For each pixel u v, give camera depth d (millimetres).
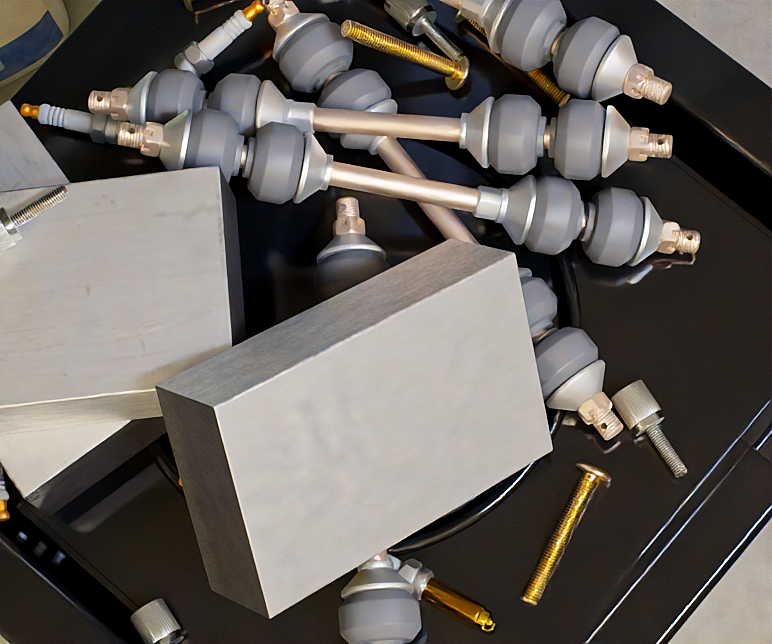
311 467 745
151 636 826
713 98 844
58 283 782
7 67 1357
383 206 879
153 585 846
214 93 840
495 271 786
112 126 878
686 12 1524
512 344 800
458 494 796
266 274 875
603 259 840
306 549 751
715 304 856
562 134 818
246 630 839
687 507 840
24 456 805
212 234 782
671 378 851
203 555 769
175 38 900
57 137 893
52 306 780
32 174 840
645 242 836
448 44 875
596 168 823
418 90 887
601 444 846
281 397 730
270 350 749
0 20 1293
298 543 748
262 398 725
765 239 861
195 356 769
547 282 868
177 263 780
